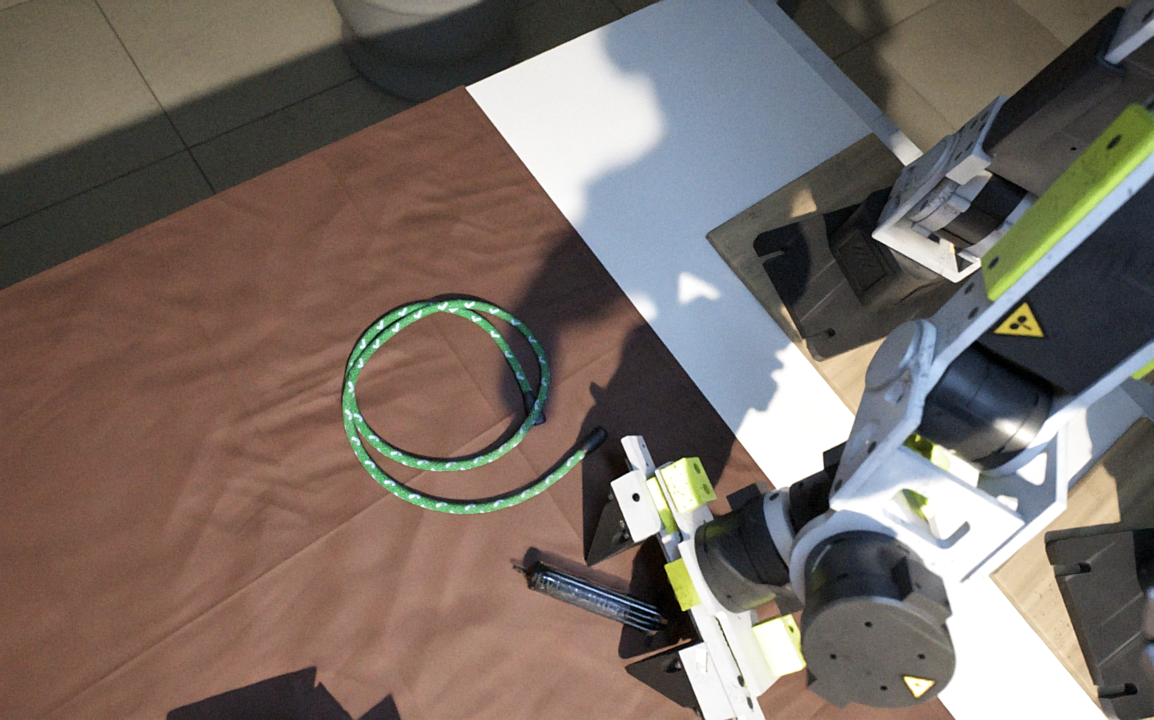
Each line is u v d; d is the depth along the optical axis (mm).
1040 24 2075
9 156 1457
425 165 591
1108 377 279
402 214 570
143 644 427
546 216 588
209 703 420
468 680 443
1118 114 334
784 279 573
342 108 1617
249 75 1619
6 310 496
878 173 645
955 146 442
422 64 1550
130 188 1465
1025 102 366
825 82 695
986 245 448
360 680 435
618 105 647
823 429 546
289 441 487
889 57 1931
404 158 591
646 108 650
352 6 1435
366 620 449
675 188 618
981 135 401
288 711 424
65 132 1496
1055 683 493
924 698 277
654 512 427
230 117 1567
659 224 601
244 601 444
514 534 482
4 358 483
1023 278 271
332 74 1652
